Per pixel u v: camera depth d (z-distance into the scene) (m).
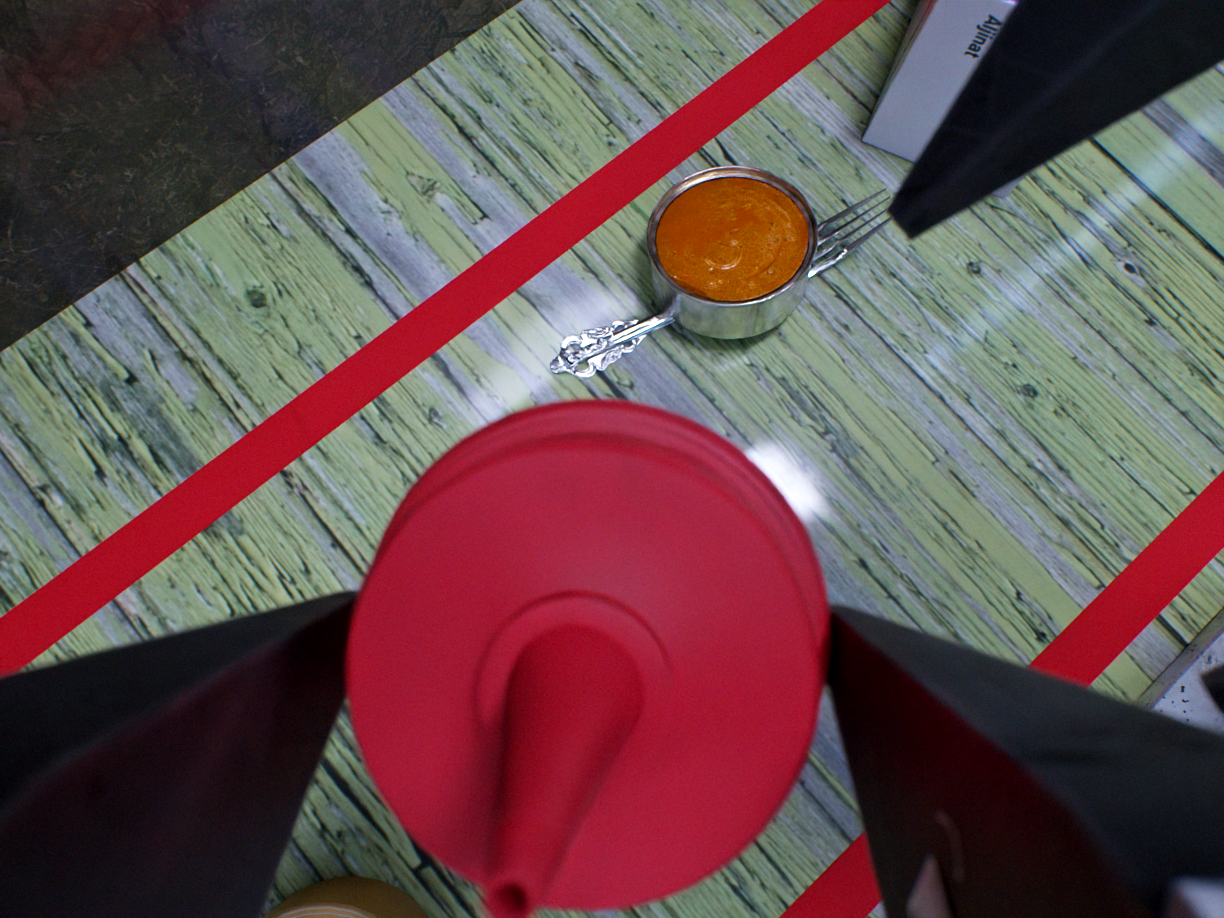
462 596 0.078
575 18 0.505
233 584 0.417
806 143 0.493
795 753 0.077
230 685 0.065
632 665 0.073
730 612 0.077
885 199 0.454
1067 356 0.468
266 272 0.457
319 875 0.388
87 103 0.363
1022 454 0.454
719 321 0.429
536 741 0.055
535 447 0.077
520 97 0.490
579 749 0.056
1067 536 0.444
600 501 0.077
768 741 0.077
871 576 0.434
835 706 0.091
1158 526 0.448
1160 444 0.459
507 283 0.462
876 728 0.077
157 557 0.418
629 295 0.464
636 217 0.476
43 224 0.396
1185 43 0.079
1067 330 0.472
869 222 0.458
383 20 0.442
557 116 0.489
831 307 0.468
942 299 0.473
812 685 0.076
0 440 0.428
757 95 0.498
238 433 0.435
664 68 0.500
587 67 0.497
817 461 0.447
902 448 0.451
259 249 0.460
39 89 0.344
